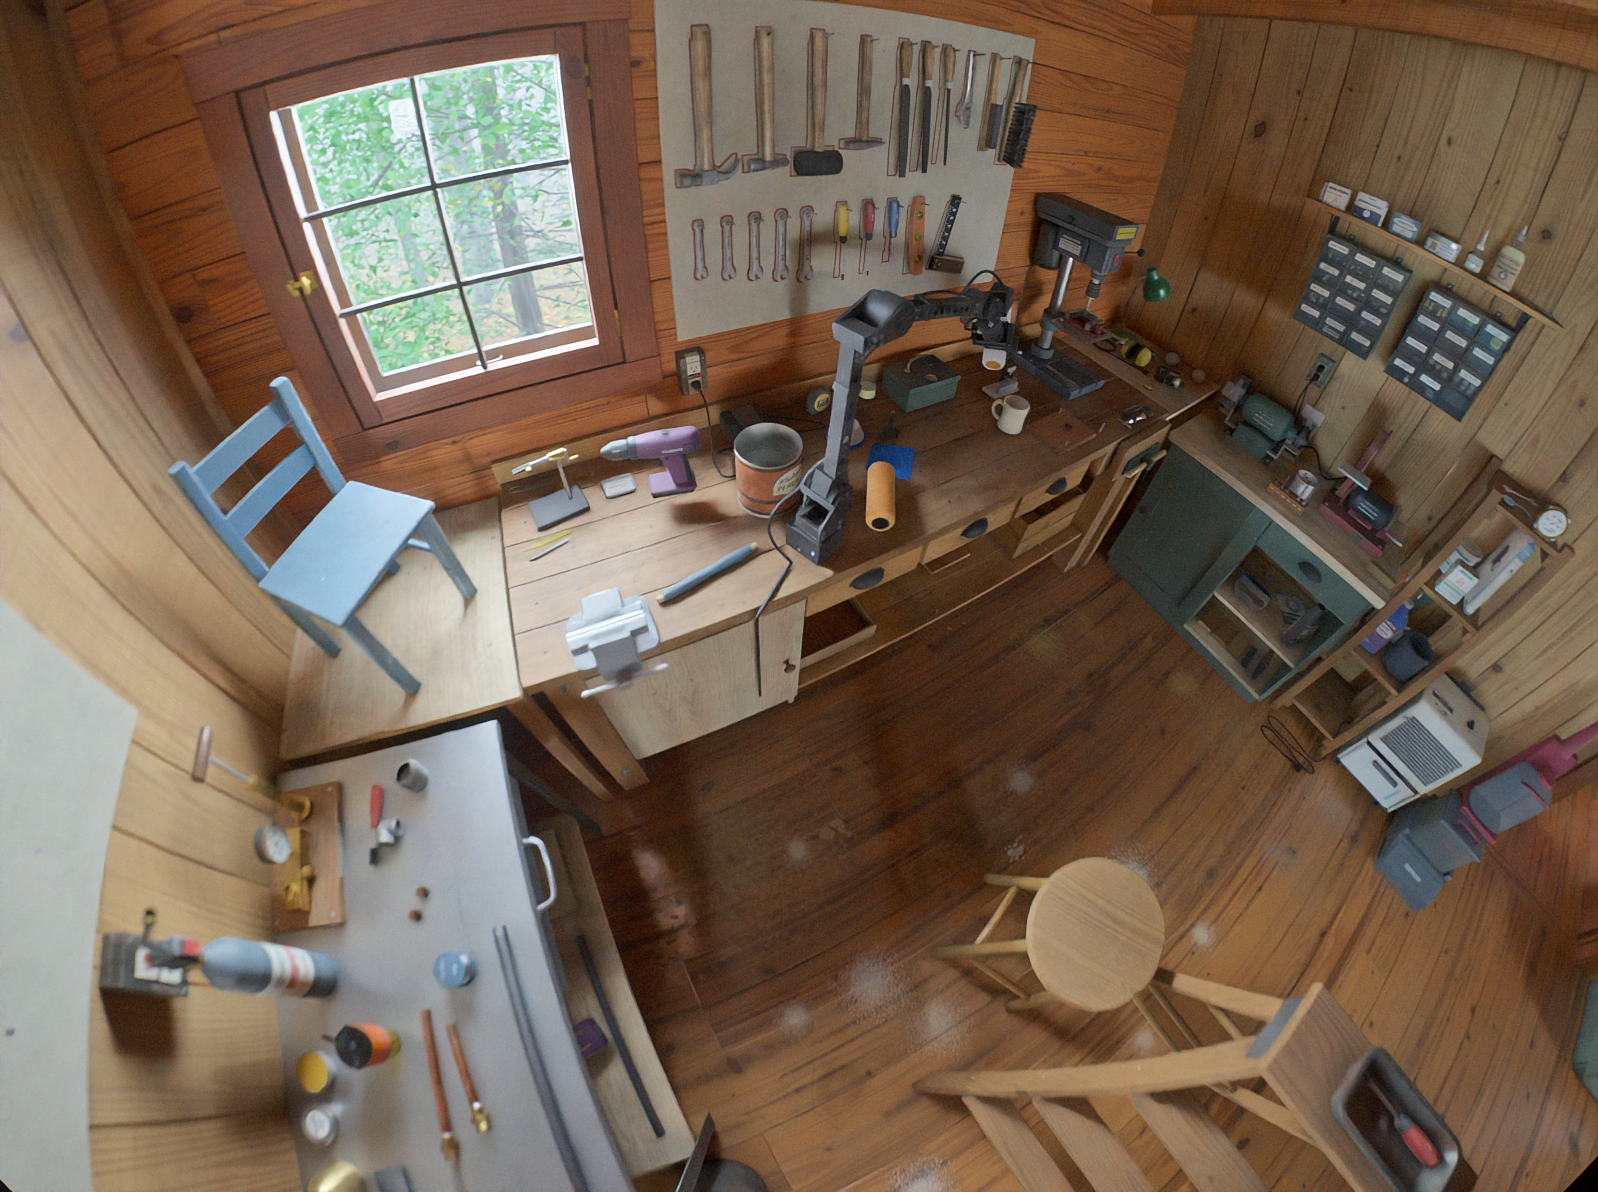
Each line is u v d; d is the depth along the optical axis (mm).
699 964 1028
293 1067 282
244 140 619
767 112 1034
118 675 393
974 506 1274
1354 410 1362
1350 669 1423
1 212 275
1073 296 2025
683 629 990
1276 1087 221
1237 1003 402
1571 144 506
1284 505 1378
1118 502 1936
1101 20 1302
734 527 1209
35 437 339
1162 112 1660
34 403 343
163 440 624
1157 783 1378
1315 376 1435
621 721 1142
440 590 1053
